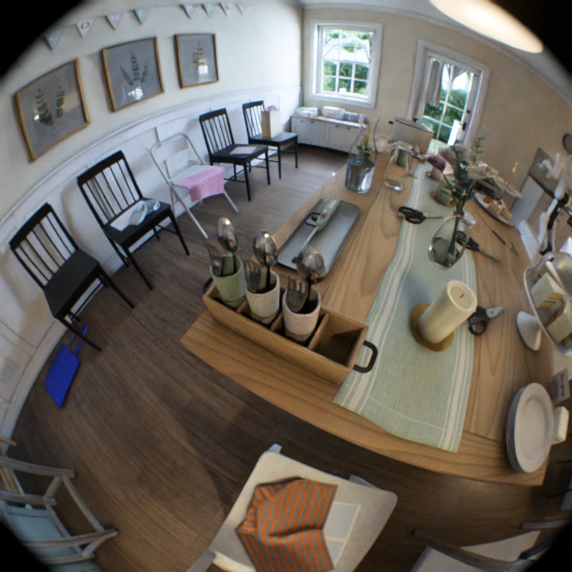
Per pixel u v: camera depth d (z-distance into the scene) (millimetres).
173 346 1172
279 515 396
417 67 1416
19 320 757
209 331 403
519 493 442
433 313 344
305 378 353
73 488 489
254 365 367
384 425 300
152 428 894
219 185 1556
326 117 2516
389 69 1652
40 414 769
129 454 789
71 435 763
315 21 1343
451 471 234
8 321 658
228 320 370
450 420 289
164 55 793
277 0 874
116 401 952
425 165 975
